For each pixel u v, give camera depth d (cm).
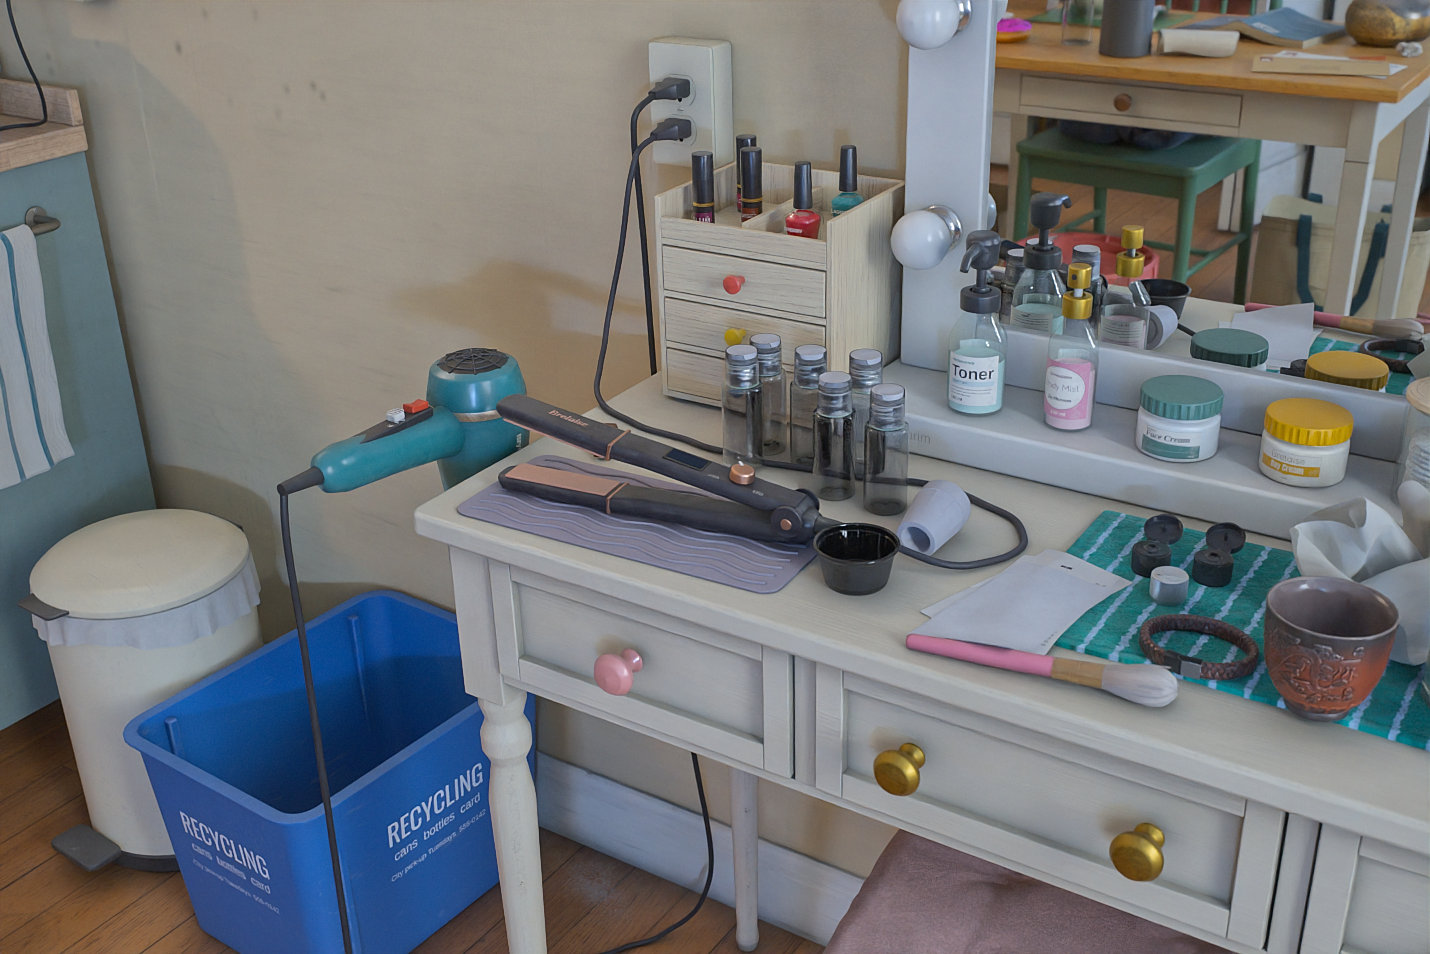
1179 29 116.3
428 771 178.2
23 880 199.9
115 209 210.1
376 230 183.7
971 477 126.9
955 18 120.6
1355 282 116.2
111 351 214.4
